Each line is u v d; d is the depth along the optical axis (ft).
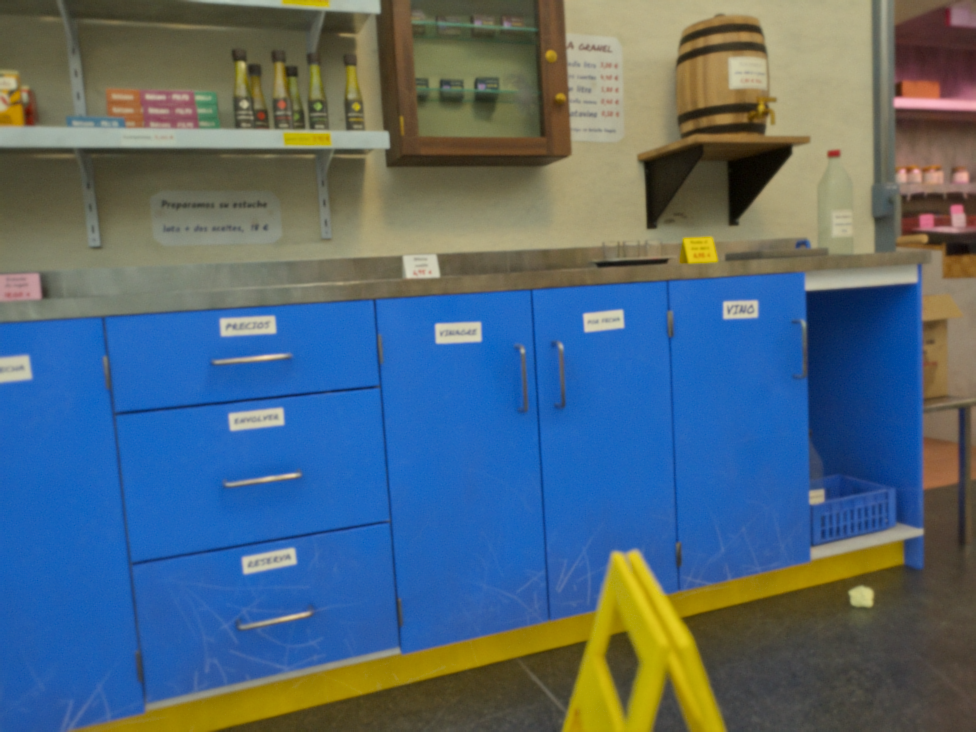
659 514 6.128
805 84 8.220
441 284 5.353
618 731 2.134
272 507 5.064
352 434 5.217
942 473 10.465
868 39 8.476
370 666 5.616
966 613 6.320
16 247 5.778
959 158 14.976
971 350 11.790
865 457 7.739
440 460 5.451
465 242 7.012
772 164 7.397
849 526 7.052
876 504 7.157
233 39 6.205
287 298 4.996
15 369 4.491
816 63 8.252
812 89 8.257
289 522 5.110
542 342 5.664
